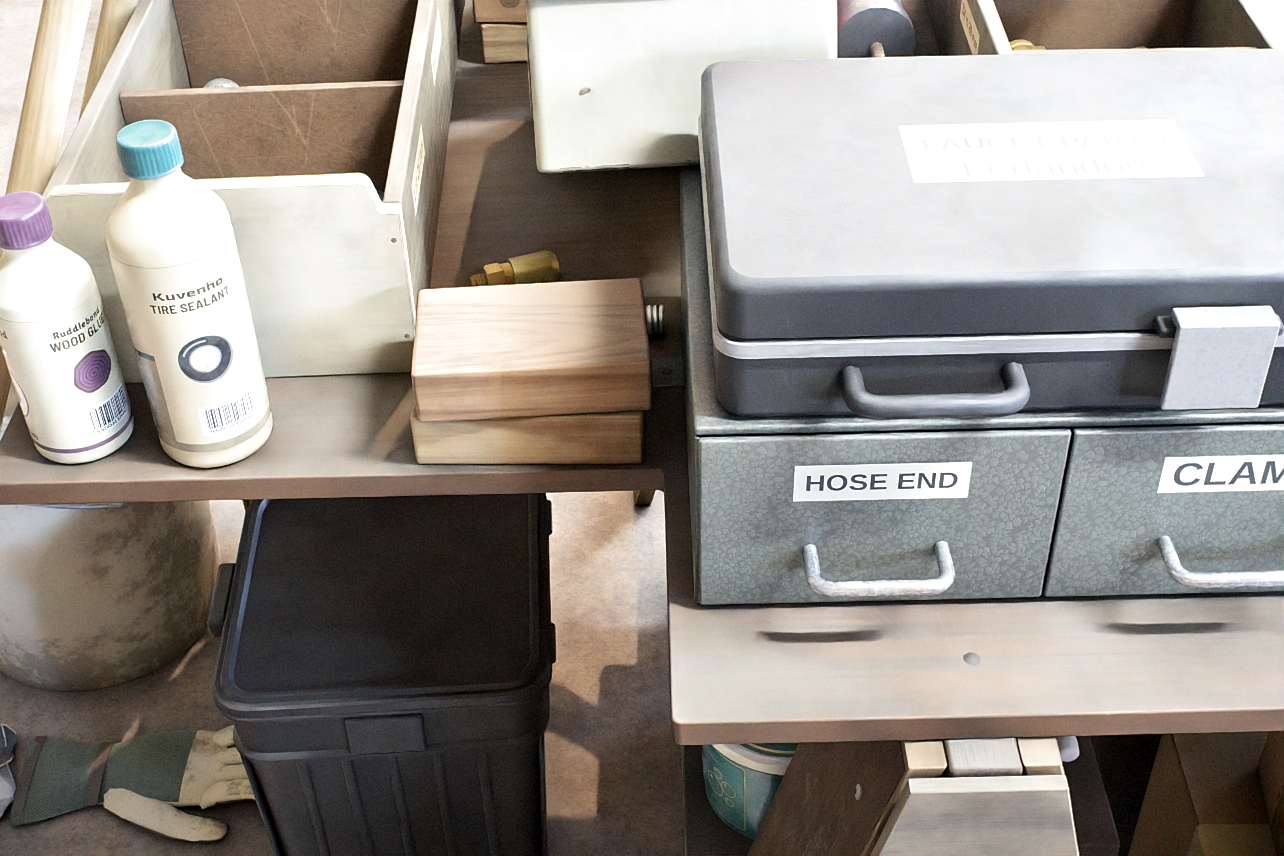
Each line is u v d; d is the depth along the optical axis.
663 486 0.980
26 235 0.902
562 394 0.945
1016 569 0.862
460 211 1.213
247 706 1.184
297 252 0.995
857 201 0.814
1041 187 0.821
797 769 1.009
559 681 1.626
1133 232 0.785
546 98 0.981
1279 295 0.763
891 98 0.899
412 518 1.341
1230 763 1.226
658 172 1.252
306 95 1.140
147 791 1.510
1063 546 0.851
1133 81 0.909
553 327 0.962
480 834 1.313
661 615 1.695
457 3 1.421
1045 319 0.771
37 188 1.037
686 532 0.930
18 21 2.898
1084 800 1.128
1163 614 0.870
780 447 0.807
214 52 1.316
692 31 0.975
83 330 0.940
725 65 0.936
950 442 0.806
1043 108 0.886
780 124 0.879
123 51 1.164
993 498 0.830
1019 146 0.853
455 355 0.942
